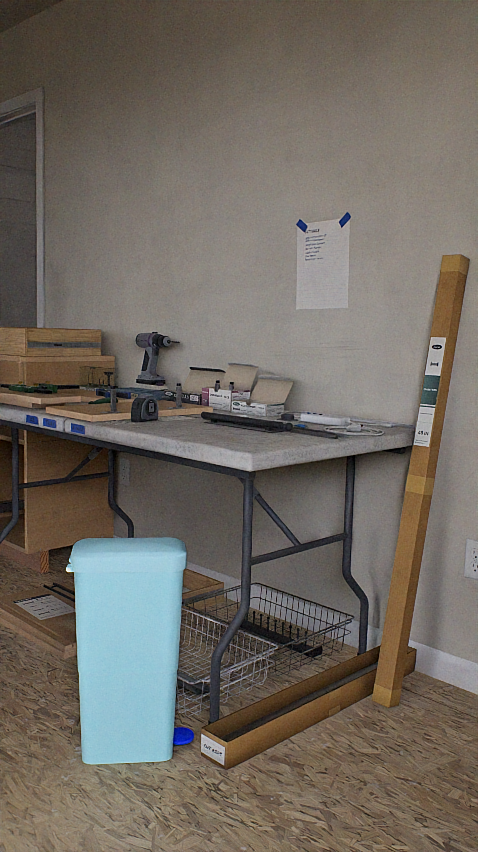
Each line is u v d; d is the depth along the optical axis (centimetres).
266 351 270.4
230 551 290.4
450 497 222.5
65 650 235.7
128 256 323.3
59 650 236.8
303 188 253.8
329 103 244.0
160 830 156.6
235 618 196.0
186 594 274.0
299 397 260.9
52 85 355.7
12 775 174.3
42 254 369.0
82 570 170.8
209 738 181.3
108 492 309.8
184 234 297.2
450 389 220.2
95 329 328.7
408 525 210.5
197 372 282.6
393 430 215.5
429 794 171.0
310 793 170.3
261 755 184.9
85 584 171.9
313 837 155.6
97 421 219.0
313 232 251.8
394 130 227.7
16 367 302.3
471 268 213.1
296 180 255.7
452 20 212.3
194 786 171.8
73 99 344.4
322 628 258.5
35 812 161.3
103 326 339.4
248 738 182.1
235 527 287.6
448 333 209.5
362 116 235.4
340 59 239.9
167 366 309.7
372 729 198.3
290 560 268.8
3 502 357.9
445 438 222.4
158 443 192.0
